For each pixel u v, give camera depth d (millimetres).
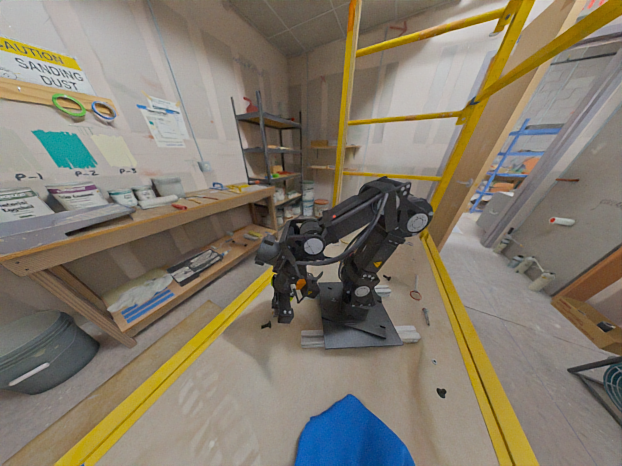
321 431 246
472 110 689
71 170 927
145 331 1079
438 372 334
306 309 468
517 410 757
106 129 1005
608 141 1248
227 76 1585
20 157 791
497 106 1191
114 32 949
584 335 1079
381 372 333
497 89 498
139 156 1163
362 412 279
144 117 1138
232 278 1547
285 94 2392
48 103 815
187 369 335
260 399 295
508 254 1870
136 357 940
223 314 450
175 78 1229
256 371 333
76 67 867
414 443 251
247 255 1757
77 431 688
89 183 904
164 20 1118
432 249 772
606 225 1141
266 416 276
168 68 1192
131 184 1161
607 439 681
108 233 765
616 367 755
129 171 1135
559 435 690
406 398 298
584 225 1261
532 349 998
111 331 882
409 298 507
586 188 1308
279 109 2116
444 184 850
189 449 244
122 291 1148
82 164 955
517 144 4454
